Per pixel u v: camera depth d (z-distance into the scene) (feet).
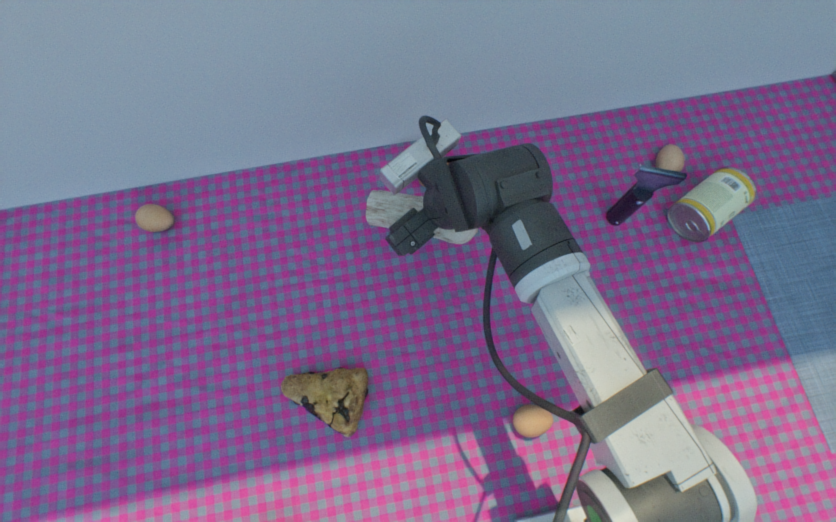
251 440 2.219
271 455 2.201
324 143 2.562
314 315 2.403
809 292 2.480
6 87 1.779
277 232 2.533
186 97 2.016
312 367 2.325
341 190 2.614
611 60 2.351
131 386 2.282
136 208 2.561
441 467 2.198
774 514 2.162
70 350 2.328
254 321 2.388
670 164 2.560
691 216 2.424
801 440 2.261
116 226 2.528
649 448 0.980
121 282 2.436
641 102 2.796
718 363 2.365
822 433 2.273
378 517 2.131
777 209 2.622
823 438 2.266
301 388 2.210
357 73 2.088
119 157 2.318
